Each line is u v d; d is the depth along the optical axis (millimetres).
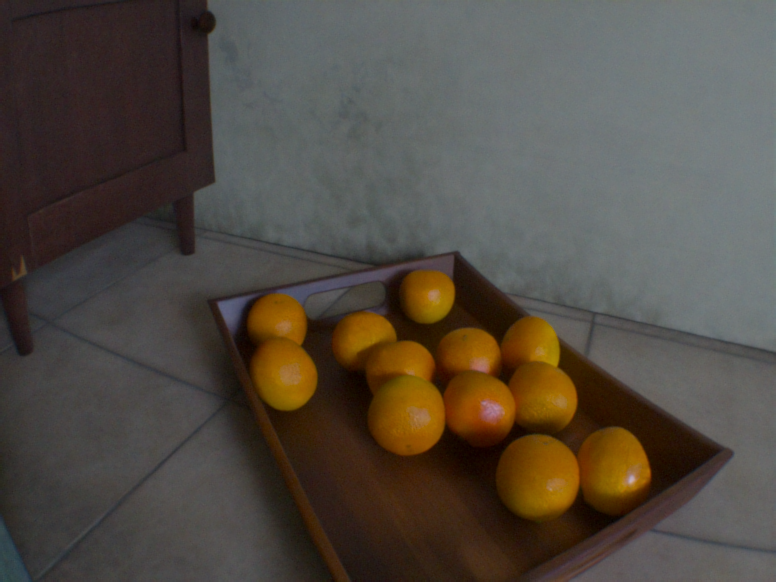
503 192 770
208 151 861
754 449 513
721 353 677
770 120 590
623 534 367
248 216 961
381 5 746
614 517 439
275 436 465
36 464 474
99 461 490
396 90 781
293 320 617
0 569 175
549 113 708
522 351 568
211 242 958
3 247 550
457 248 826
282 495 475
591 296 767
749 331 685
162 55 737
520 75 707
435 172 800
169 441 525
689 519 442
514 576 393
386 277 732
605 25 641
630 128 672
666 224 692
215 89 902
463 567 401
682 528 434
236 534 433
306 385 535
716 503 455
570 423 549
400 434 475
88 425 533
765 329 674
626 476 407
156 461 499
